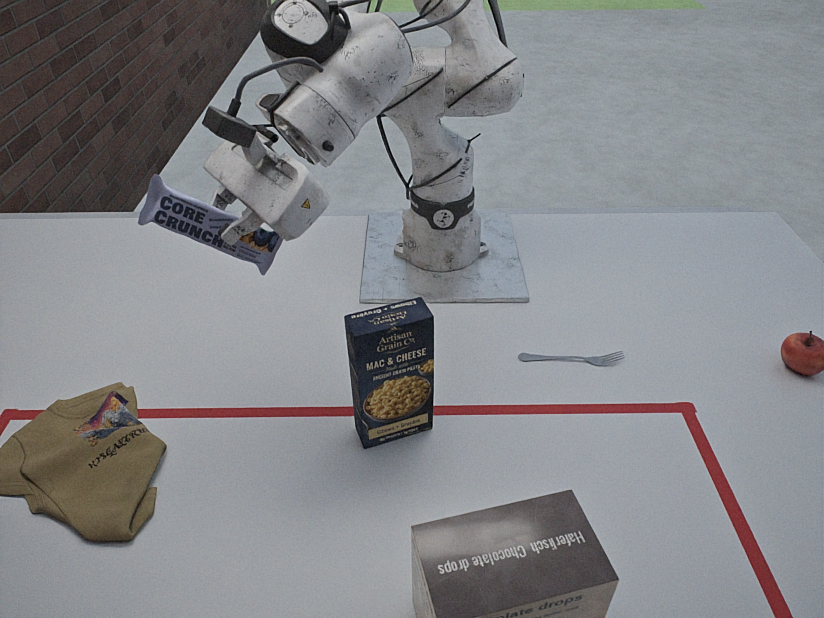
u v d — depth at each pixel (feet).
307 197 2.195
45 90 7.945
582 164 11.652
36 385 3.178
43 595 2.317
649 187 10.913
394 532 2.508
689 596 2.293
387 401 2.689
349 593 2.313
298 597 2.303
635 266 3.965
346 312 3.623
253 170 2.371
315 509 2.594
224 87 15.151
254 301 3.713
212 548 2.460
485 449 2.832
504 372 3.222
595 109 13.814
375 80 2.339
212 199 2.447
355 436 2.898
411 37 18.426
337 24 2.328
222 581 2.353
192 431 2.930
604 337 3.431
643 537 2.481
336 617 2.244
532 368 3.244
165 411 3.030
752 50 17.130
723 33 18.472
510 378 3.187
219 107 14.107
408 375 2.642
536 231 4.309
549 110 13.791
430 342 2.576
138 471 2.690
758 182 11.025
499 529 1.967
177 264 4.028
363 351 2.468
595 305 3.654
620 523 2.531
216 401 3.080
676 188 10.875
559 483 2.685
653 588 2.318
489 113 3.348
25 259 4.089
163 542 2.482
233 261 4.050
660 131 12.828
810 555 2.415
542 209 4.567
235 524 2.543
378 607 2.271
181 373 3.237
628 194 10.719
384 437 2.832
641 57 16.726
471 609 1.770
